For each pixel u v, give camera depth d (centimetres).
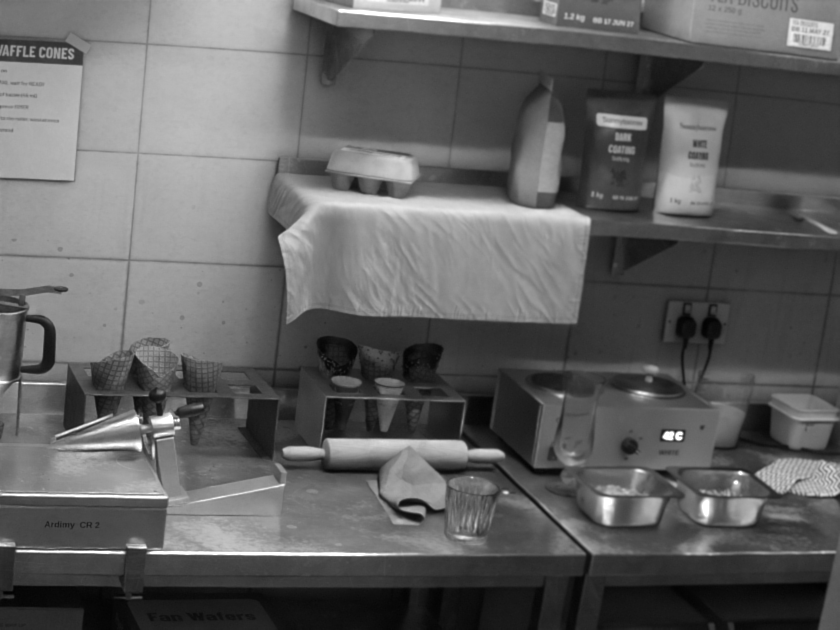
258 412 328.0
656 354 354.2
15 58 318.4
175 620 304.3
